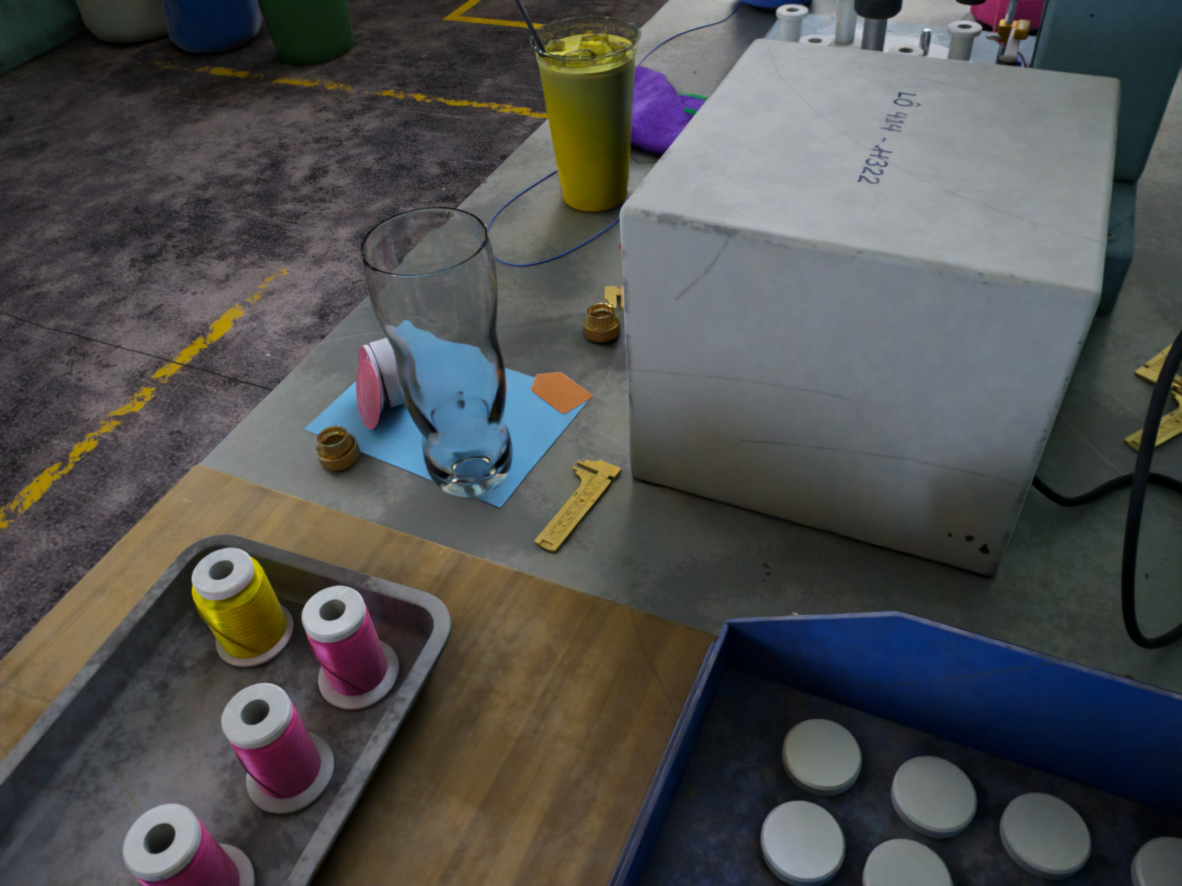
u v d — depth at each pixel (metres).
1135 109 0.733
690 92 1.089
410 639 0.501
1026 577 0.568
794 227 0.480
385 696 0.477
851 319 0.489
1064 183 0.494
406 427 0.704
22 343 2.216
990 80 0.588
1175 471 0.620
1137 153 0.754
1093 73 0.730
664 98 1.016
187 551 0.524
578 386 0.723
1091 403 0.673
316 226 2.506
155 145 2.945
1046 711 0.396
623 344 0.759
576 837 0.424
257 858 0.422
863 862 0.403
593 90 0.814
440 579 0.536
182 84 3.289
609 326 0.756
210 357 2.121
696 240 0.497
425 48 3.357
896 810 0.417
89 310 2.296
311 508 0.583
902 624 0.399
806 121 0.564
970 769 0.429
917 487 0.545
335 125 2.949
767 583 0.579
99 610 0.537
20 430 1.985
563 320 0.788
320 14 3.224
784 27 0.908
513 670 0.489
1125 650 0.527
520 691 0.480
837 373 0.515
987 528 0.543
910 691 0.427
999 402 0.483
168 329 2.212
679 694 0.472
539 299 0.812
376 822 0.435
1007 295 0.443
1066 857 0.390
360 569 0.545
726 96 0.596
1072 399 0.677
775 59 0.632
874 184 0.505
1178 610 0.543
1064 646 0.532
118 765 0.460
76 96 3.290
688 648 0.491
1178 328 0.726
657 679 0.480
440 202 2.549
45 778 0.450
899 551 0.586
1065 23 0.715
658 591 0.581
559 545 0.609
